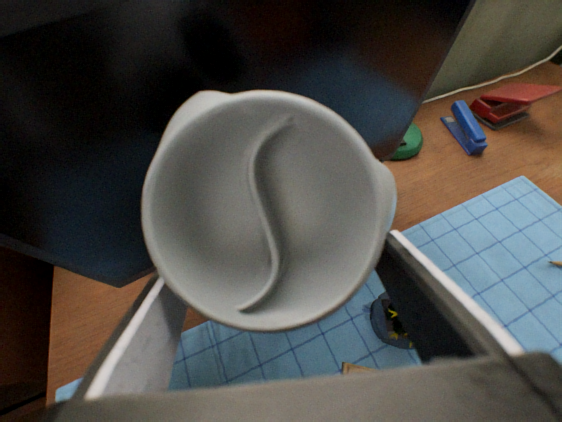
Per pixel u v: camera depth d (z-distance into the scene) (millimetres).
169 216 85
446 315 62
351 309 346
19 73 107
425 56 228
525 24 585
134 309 76
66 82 117
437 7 189
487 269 363
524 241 382
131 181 181
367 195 78
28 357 377
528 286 347
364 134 284
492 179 449
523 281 351
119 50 118
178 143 75
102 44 113
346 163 79
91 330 352
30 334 395
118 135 150
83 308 370
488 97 501
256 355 323
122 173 172
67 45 107
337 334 331
